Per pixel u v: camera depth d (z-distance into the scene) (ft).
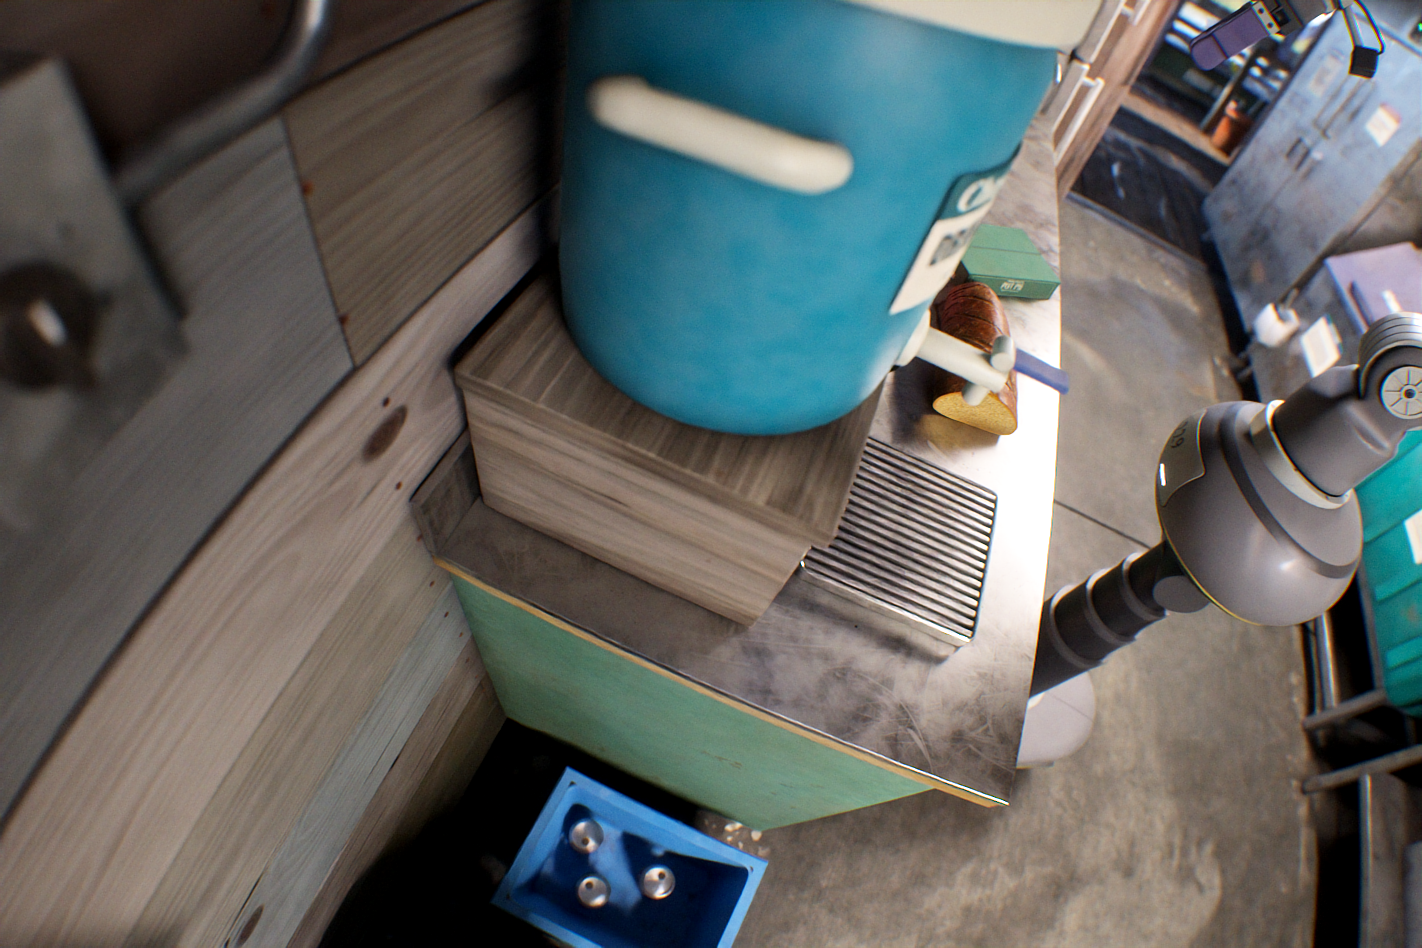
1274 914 4.165
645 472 1.575
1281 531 2.069
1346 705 4.837
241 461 1.048
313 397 1.180
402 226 1.210
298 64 0.698
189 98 0.641
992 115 0.911
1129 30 5.715
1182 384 8.074
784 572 1.674
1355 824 4.717
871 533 2.256
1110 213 10.638
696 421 1.529
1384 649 4.584
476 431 1.748
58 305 0.434
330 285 1.090
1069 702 4.259
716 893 3.752
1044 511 2.468
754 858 3.501
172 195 0.691
